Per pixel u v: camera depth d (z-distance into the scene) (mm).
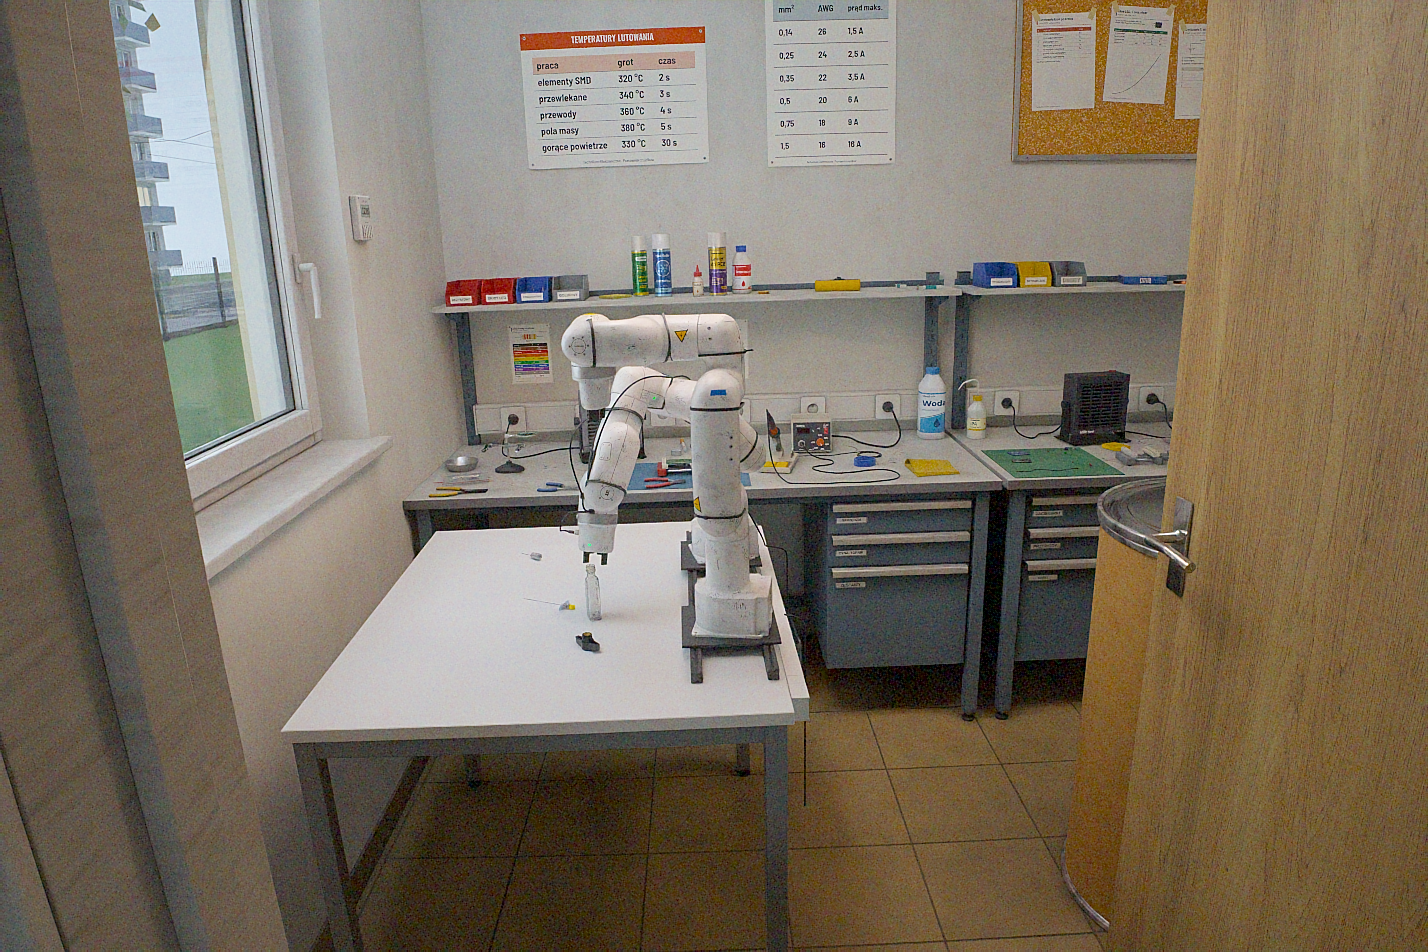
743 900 2061
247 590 1659
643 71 2874
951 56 2869
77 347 267
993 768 2527
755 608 1618
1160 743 1429
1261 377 1140
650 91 2891
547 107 2902
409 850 2264
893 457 2823
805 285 3033
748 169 2964
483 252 3032
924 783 2473
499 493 2579
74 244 266
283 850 1747
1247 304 1161
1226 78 1171
